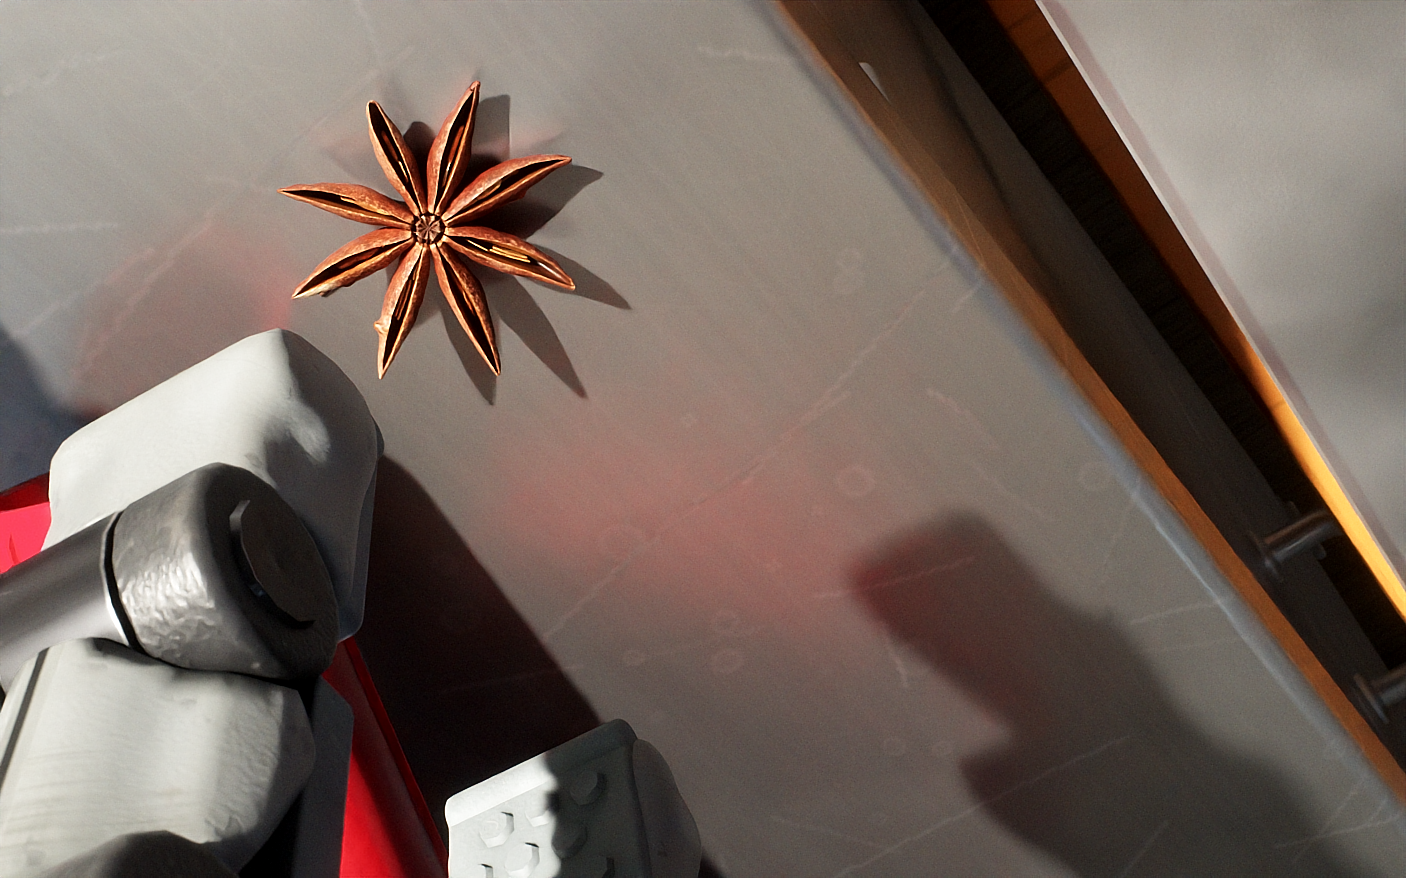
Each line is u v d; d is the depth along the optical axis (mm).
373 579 207
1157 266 1164
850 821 239
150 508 80
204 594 77
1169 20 163
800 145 177
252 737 75
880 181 180
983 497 206
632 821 120
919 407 198
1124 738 233
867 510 206
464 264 175
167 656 78
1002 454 203
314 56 167
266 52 167
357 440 100
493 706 221
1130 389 505
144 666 76
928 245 185
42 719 73
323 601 85
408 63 168
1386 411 193
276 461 91
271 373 96
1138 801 241
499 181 172
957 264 187
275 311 184
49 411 190
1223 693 230
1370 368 190
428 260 173
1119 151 520
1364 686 606
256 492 85
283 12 164
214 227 178
